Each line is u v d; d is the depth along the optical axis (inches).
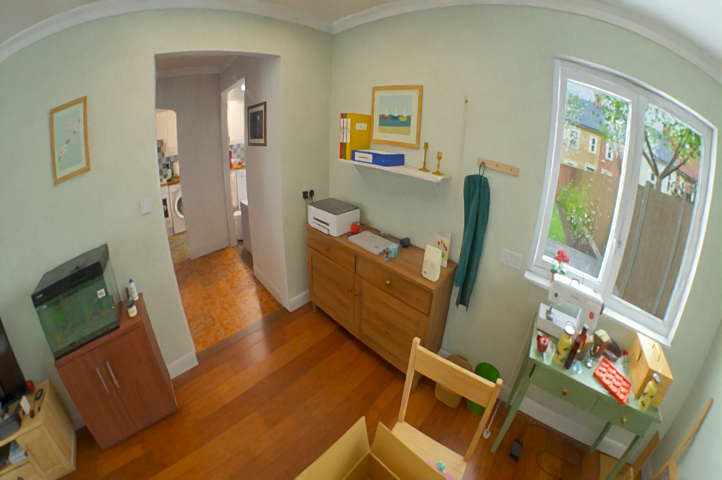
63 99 18.65
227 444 49.45
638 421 23.98
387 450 21.24
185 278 110.34
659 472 19.25
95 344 29.72
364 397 68.98
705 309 17.07
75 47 16.92
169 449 41.80
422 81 63.95
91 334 29.33
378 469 22.34
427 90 63.71
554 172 48.29
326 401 66.62
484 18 47.02
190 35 43.76
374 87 74.40
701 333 17.87
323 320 97.25
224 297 102.05
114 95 31.76
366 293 74.79
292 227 91.59
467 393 34.31
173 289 58.44
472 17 48.96
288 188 85.91
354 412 64.40
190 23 42.35
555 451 48.03
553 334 45.26
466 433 58.46
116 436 33.33
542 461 46.85
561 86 41.48
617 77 30.08
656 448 26.37
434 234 73.35
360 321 79.46
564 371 36.92
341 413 63.76
